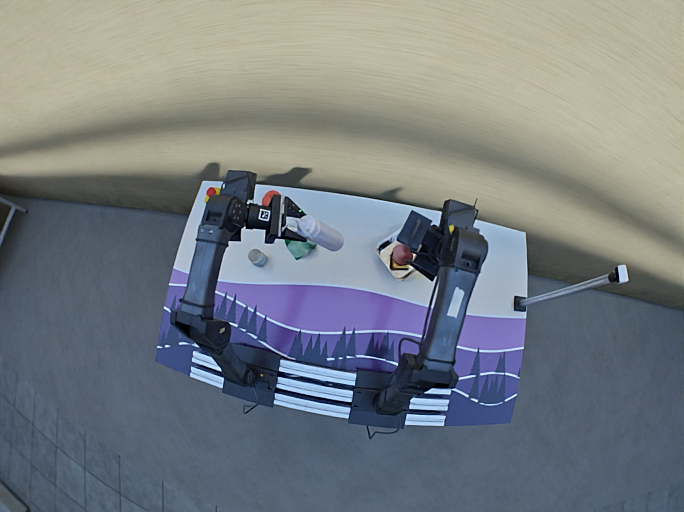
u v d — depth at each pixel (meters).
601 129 0.457
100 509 1.103
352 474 1.385
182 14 0.375
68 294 1.659
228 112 0.762
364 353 0.874
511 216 1.073
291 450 1.430
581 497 1.176
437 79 0.538
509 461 1.362
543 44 0.334
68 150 0.950
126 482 1.231
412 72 0.537
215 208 0.467
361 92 0.638
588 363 1.536
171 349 0.860
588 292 1.701
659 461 1.157
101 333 1.583
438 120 0.679
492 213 1.097
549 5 0.252
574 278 1.592
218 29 0.438
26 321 1.551
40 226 1.869
